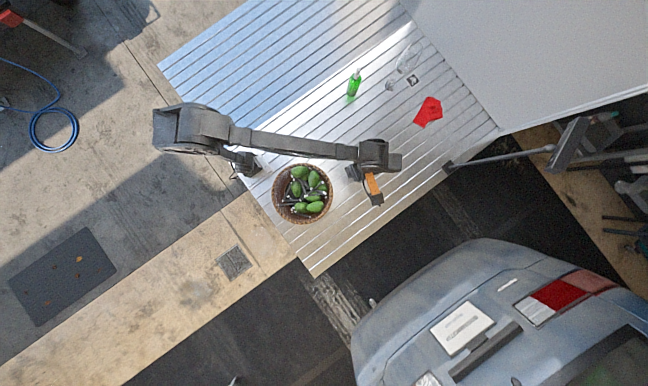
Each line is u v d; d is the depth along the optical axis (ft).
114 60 5.814
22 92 5.750
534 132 5.831
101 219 5.615
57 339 5.465
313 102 2.861
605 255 5.695
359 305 5.562
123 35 5.847
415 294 4.137
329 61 2.889
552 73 2.028
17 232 5.579
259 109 2.850
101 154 5.693
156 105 5.768
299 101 2.877
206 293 5.551
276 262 5.606
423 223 5.676
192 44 2.882
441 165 2.838
